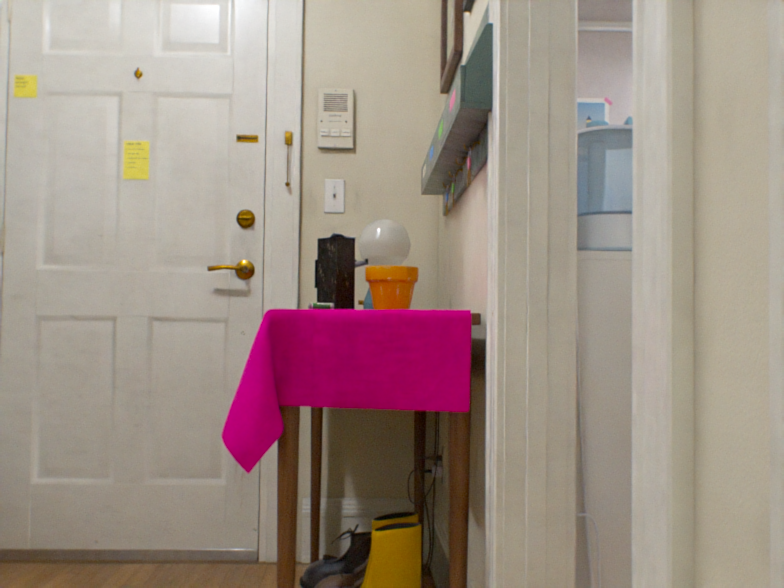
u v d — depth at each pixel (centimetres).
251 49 297.6
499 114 158.5
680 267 68.3
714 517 63.7
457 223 238.2
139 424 291.4
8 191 292.7
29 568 279.4
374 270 229.9
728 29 62.4
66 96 295.8
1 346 290.7
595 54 439.9
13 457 289.4
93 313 292.2
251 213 294.5
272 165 296.4
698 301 67.3
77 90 295.0
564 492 155.8
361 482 293.4
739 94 60.4
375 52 299.2
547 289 155.9
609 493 177.2
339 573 256.2
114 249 294.5
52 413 290.8
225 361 293.9
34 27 295.1
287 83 296.0
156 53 296.9
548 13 157.8
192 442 292.2
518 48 158.6
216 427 293.2
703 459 65.9
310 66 298.2
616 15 441.1
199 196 295.4
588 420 177.6
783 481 48.5
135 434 291.3
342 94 295.9
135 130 295.1
